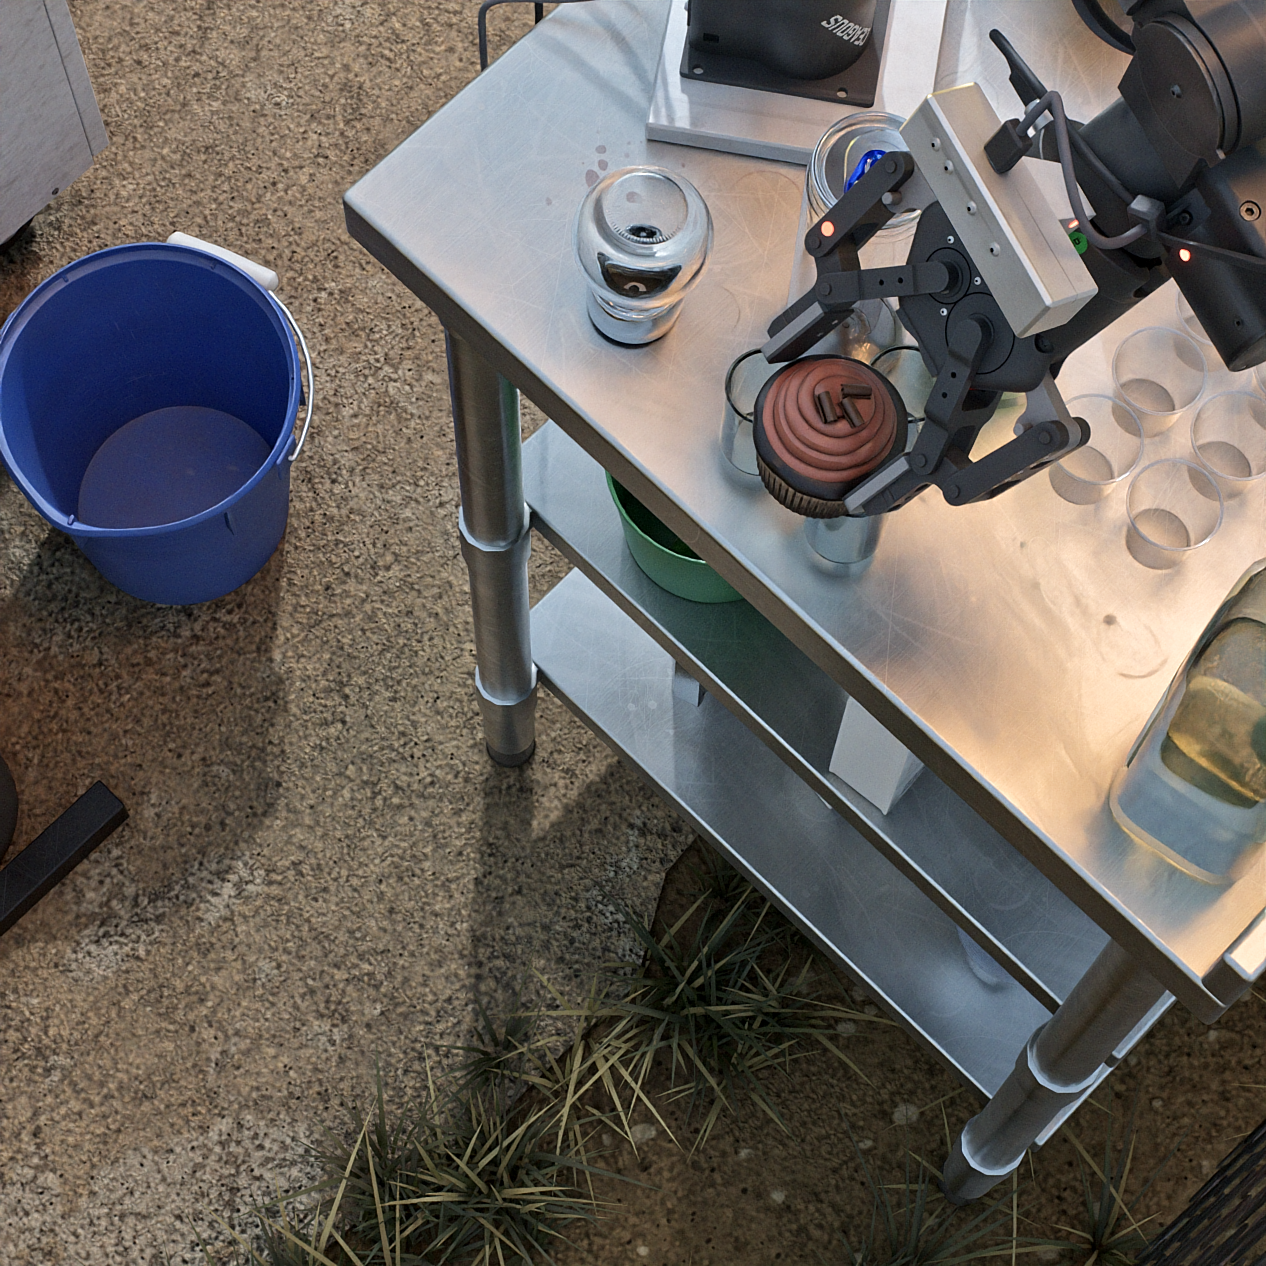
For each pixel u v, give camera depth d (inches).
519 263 53.57
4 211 85.81
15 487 89.88
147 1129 82.83
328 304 91.80
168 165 93.69
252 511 82.84
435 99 94.29
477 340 54.00
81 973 84.47
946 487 44.40
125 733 87.01
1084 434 43.50
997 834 66.62
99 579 88.75
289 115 94.22
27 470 82.99
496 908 84.87
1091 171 41.28
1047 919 65.89
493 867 85.31
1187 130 38.59
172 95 94.59
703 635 68.47
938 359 44.23
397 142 93.77
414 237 53.81
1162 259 42.42
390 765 86.47
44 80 82.22
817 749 67.43
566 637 81.06
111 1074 83.41
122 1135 82.79
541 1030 83.58
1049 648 50.72
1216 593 51.00
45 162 85.60
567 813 85.83
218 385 88.96
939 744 50.22
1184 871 49.26
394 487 89.57
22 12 78.78
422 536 88.99
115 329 85.86
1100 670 50.56
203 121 94.22
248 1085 83.22
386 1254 80.00
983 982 77.37
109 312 84.99
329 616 88.15
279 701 87.25
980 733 50.21
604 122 54.56
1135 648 50.68
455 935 84.62
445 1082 83.12
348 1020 83.82
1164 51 38.11
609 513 69.60
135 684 87.54
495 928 84.67
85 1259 81.57
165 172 93.60
